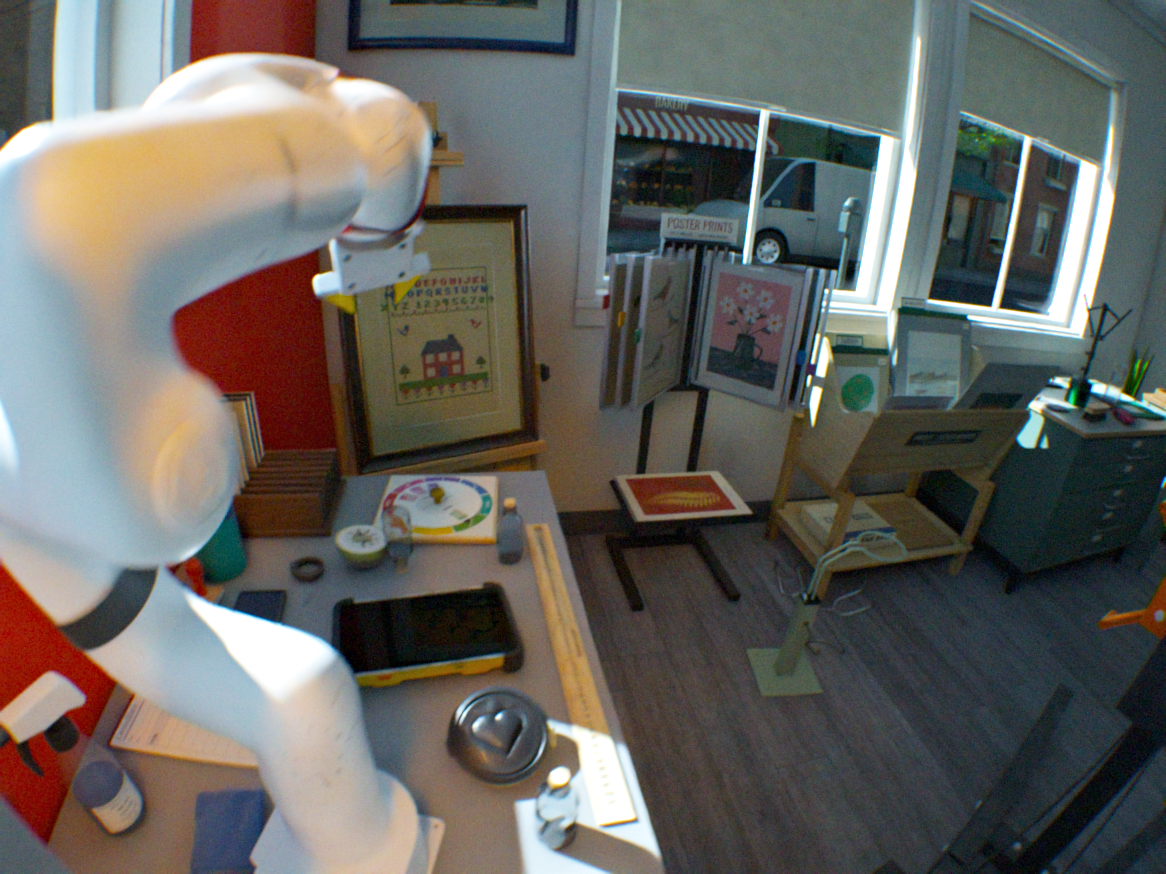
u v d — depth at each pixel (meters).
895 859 1.099
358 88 0.304
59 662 0.459
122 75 0.620
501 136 1.653
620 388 1.650
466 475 1.089
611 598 1.989
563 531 2.309
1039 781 1.235
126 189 0.138
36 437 0.142
